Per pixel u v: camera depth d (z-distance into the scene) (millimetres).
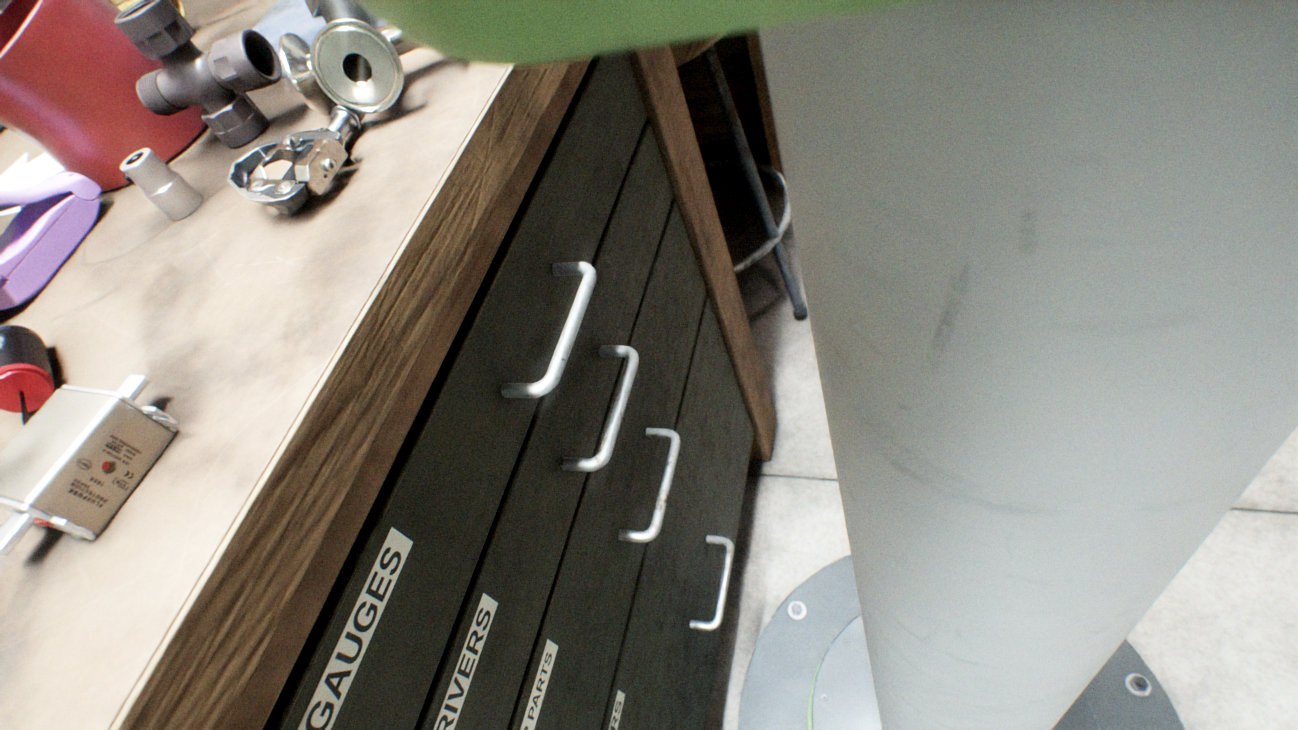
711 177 1771
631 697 653
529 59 97
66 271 424
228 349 313
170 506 260
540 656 493
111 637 229
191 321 339
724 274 914
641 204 660
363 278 314
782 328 1397
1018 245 124
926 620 311
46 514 246
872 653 489
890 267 149
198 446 277
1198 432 156
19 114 429
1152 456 164
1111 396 147
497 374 438
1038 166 110
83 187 448
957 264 135
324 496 279
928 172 123
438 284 343
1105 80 95
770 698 948
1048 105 101
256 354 304
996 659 311
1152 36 89
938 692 398
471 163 367
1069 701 401
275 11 625
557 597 516
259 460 260
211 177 442
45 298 409
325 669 314
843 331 190
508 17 82
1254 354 134
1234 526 941
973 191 120
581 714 555
